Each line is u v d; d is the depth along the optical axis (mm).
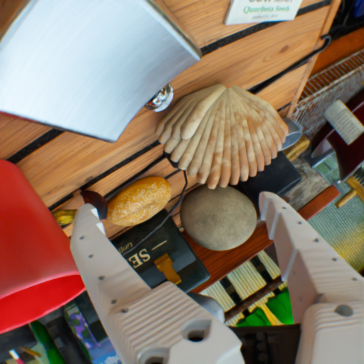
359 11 1049
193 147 249
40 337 561
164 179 361
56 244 157
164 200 365
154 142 292
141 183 332
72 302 650
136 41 139
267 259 963
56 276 140
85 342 636
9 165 182
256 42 240
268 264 957
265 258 964
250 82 297
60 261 149
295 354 53
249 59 258
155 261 451
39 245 146
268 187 473
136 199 327
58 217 281
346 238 969
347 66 524
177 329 53
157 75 172
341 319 53
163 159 323
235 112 253
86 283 80
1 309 190
